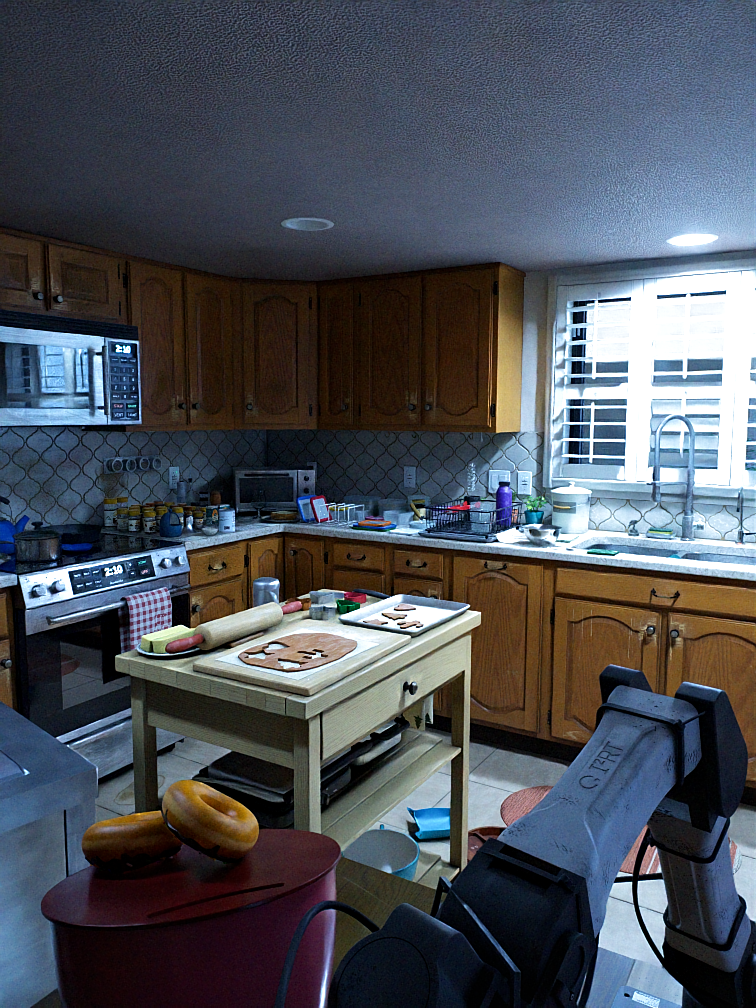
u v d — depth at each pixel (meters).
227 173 2.212
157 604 3.022
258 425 4.006
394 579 3.534
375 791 1.943
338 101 1.698
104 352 3.085
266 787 1.732
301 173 2.209
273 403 3.994
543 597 3.189
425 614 2.157
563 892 0.440
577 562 3.070
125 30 1.387
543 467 3.742
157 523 3.511
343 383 3.945
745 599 2.769
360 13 1.324
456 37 1.407
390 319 3.770
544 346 3.713
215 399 3.826
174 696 1.755
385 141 1.946
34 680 2.682
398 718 2.154
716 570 2.797
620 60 1.495
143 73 1.562
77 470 3.542
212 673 1.652
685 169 2.157
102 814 2.830
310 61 1.506
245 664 1.670
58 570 2.756
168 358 3.552
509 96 1.667
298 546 3.807
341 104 1.714
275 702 1.543
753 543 3.316
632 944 2.148
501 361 3.560
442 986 0.361
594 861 0.461
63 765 1.338
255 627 1.902
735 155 2.039
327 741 1.596
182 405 3.604
